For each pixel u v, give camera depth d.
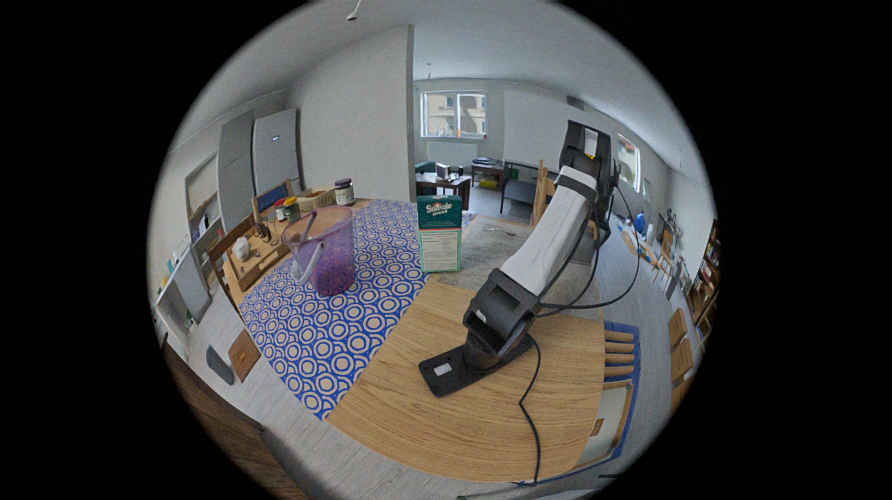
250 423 0.255
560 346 0.314
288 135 1.727
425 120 4.480
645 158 1.766
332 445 0.532
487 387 0.272
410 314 0.404
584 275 0.474
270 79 0.674
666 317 0.732
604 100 1.263
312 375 0.271
